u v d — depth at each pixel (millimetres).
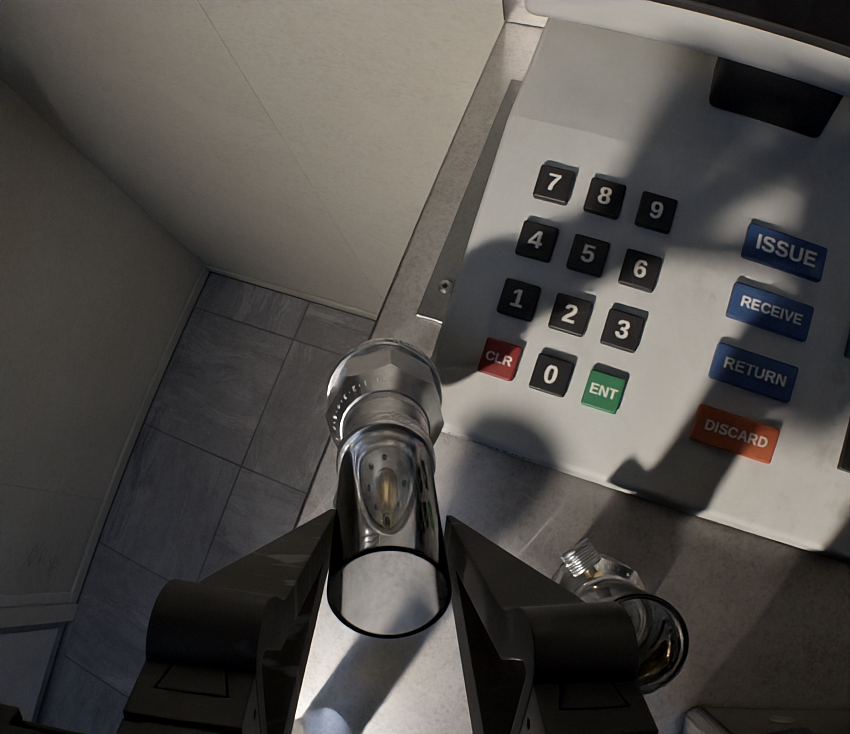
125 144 871
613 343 275
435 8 420
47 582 1185
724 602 273
